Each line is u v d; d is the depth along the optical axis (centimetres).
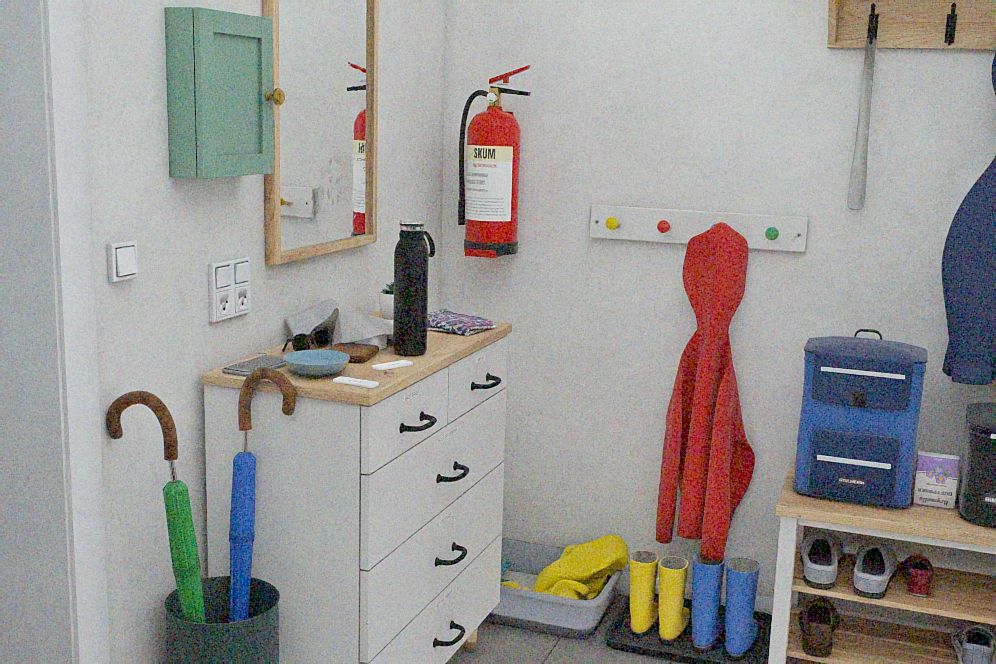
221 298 223.6
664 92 299.1
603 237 310.1
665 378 312.7
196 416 221.9
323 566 218.0
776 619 278.7
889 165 282.7
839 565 290.6
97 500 194.3
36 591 194.6
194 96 201.7
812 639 277.7
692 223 300.8
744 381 305.1
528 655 290.2
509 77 313.3
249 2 225.4
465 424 256.0
